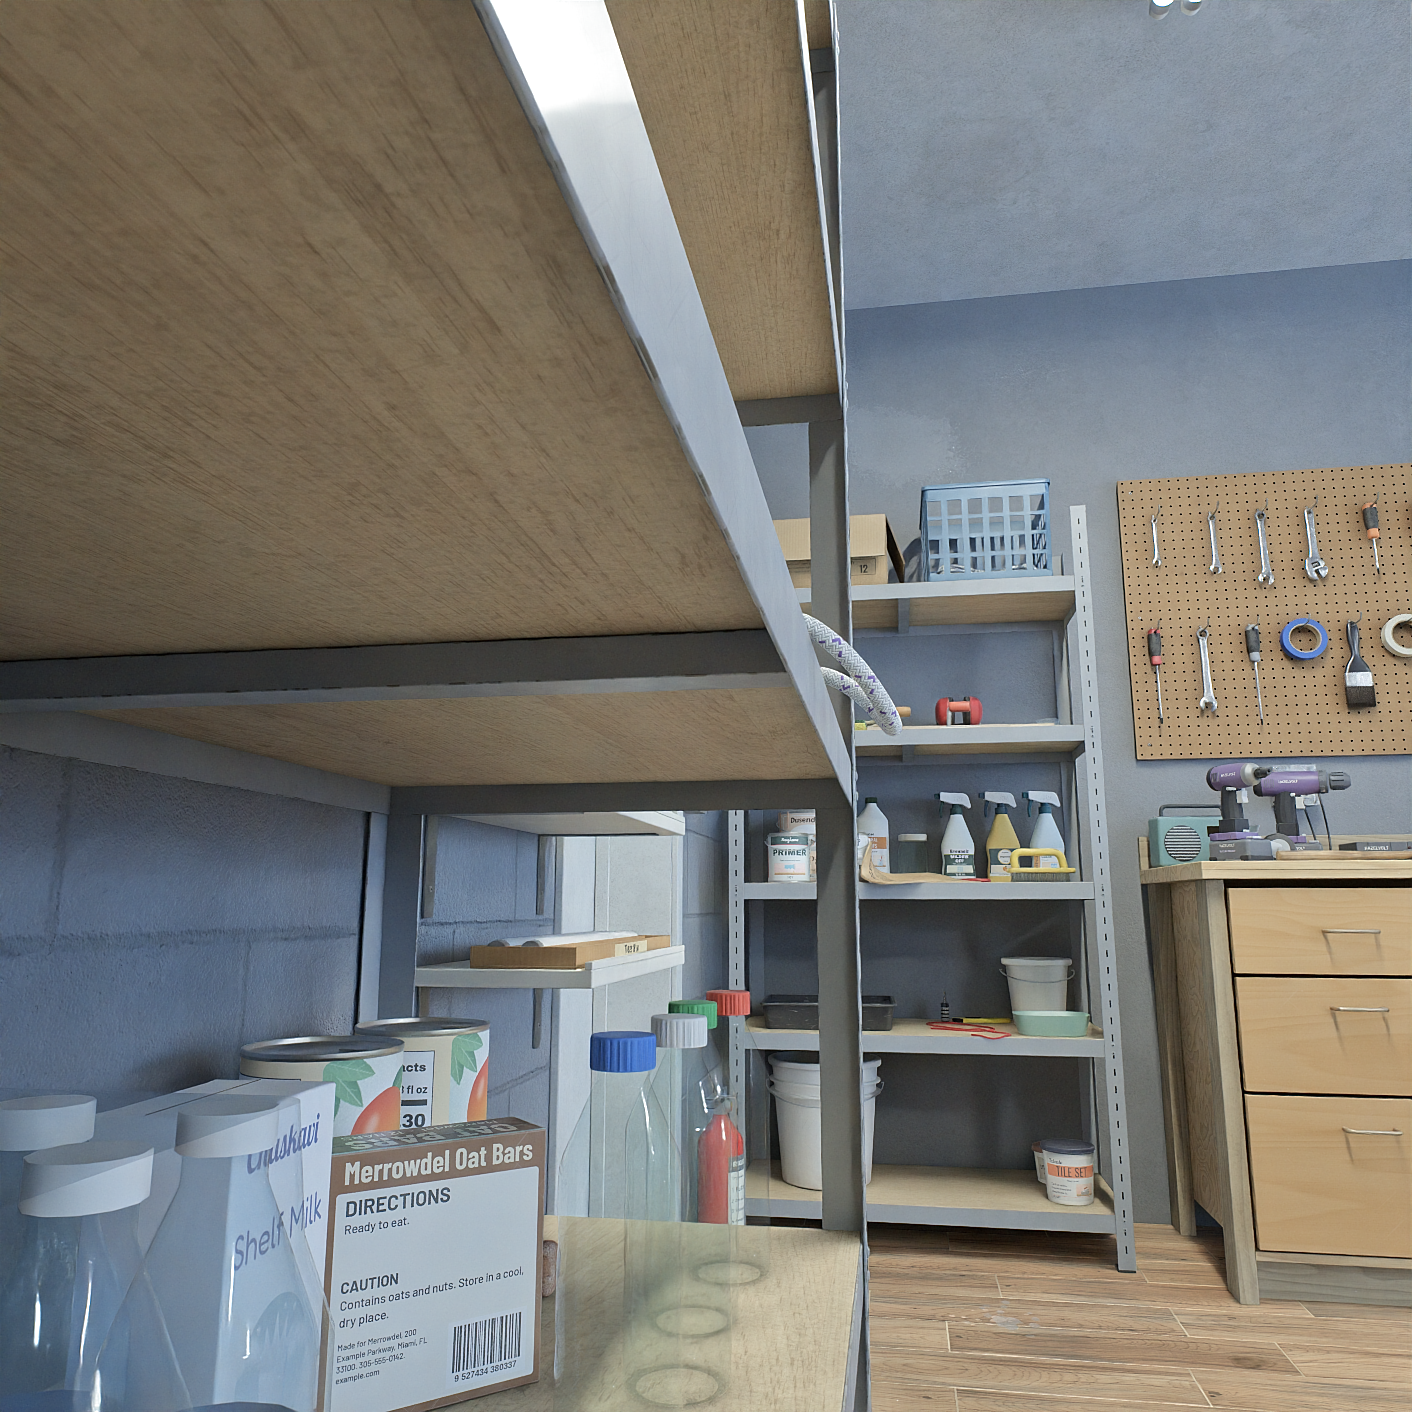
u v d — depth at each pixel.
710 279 0.876
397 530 0.341
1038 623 3.126
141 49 0.150
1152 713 3.008
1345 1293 2.247
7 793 0.621
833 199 1.112
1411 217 2.953
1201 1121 2.624
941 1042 2.582
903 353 3.354
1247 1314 2.181
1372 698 2.892
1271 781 2.727
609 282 0.156
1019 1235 2.704
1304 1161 2.242
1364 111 2.559
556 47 0.130
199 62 0.152
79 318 0.218
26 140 0.167
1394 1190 2.205
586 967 1.075
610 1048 0.556
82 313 0.216
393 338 0.226
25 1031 0.629
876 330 3.384
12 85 0.156
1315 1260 2.224
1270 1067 2.284
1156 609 3.058
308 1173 0.491
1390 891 2.306
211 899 0.803
